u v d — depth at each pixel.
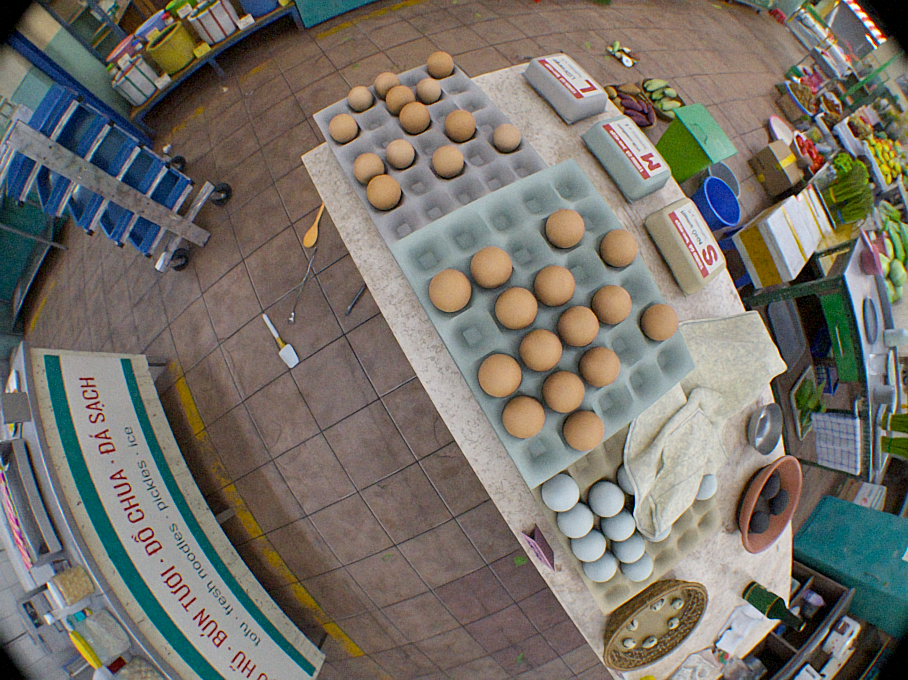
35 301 1.319
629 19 1.467
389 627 1.217
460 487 1.268
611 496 0.340
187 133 1.384
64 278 1.329
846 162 0.799
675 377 0.333
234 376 1.292
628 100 1.268
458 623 1.221
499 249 0.312
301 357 1.298
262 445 1.274
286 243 1.329
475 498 1.265
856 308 0.533
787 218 0.828
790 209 0.836
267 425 1.280
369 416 1.285
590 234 0.346
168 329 1.304
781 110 1.445
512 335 0.337
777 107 1.452
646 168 0.431
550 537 0.462
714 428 0.426
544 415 0.308
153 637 0.432
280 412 1.284
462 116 0.375
